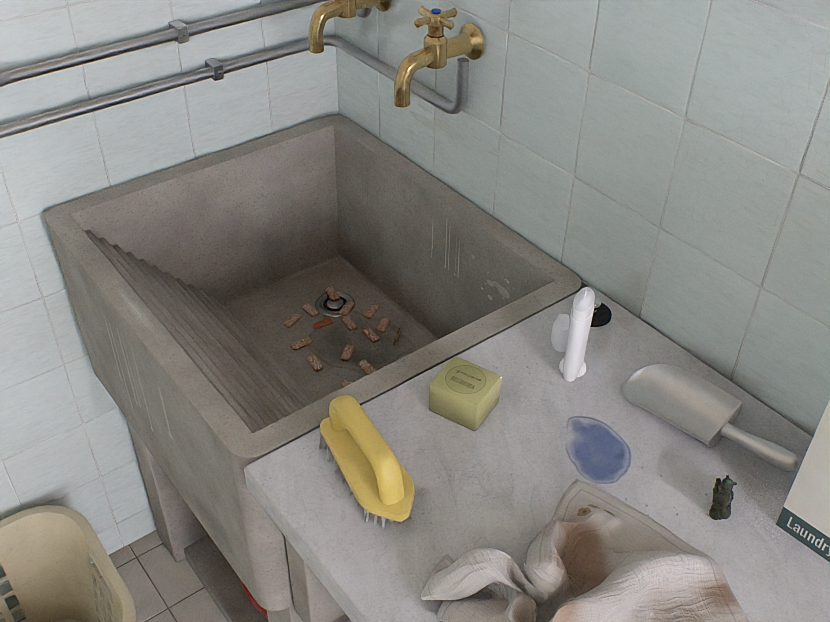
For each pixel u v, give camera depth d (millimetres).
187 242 1569
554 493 995
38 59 1295
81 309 1448
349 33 1549
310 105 1634
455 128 1410
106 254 1383
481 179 1407
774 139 959
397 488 932
